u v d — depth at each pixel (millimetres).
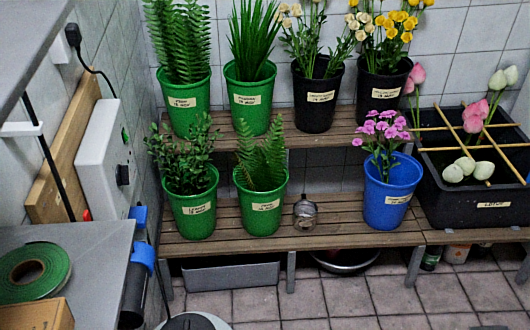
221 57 2022
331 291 2103
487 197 1847
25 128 732
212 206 1853
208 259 2169
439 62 2106
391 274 2172
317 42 1885
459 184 1885
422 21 1980
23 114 816
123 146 1167
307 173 2475
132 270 1209
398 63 1985
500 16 1992
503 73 2045
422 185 2020
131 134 1607
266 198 1779
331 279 2152
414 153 2075
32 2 456
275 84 2121
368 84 1894
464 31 2022
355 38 1798
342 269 2103
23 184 802
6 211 743
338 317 2006
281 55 2033
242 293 2099
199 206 1792
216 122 2102
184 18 1722
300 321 1993
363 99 1959
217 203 2106
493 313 2025
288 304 2054
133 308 1132
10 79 347
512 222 1966
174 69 1882
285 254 2263
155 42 1864
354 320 1996
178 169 1767
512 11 1983
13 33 405
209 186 1941
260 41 1618
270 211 1842
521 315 2020
